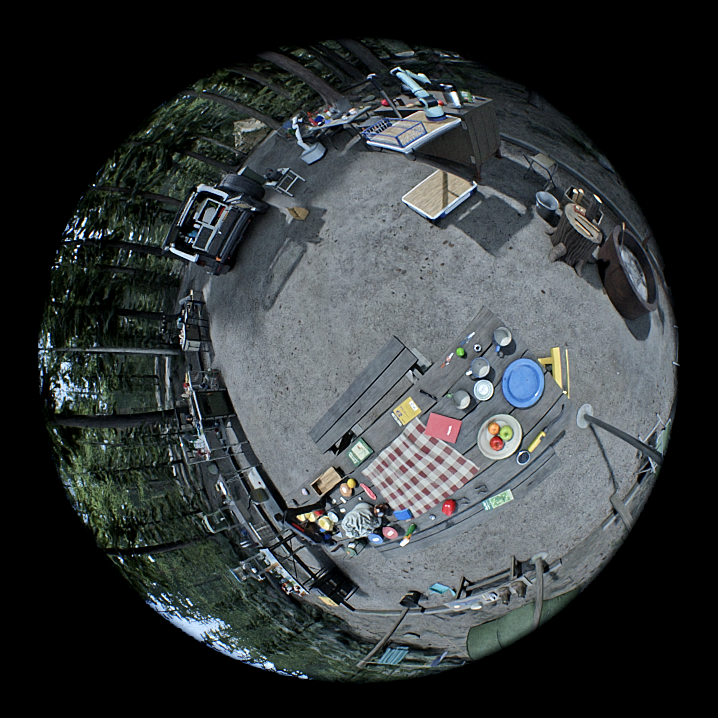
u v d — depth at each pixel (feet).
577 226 1.931
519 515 3.589
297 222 9.160
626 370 1.914
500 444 2.380
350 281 7.133
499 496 3.093
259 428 10.007
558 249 3.112
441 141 3.577
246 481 11.347
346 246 7.309
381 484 3.592
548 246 3.508
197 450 8.079
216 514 6.446
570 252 2.787
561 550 1.893
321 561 7.697
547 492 3.234
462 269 5.098
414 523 3.149
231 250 10.584
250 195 6.537
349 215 7.321
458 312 5.197
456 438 2.946
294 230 9.212
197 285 20.487
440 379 3.152
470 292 5.001
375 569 5.969
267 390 9.553
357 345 6.884
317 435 5.818
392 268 6.282
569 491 2.729
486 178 4.263
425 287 5.708
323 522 4.308
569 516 2.376
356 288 6.986
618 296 1.819
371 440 3.759
